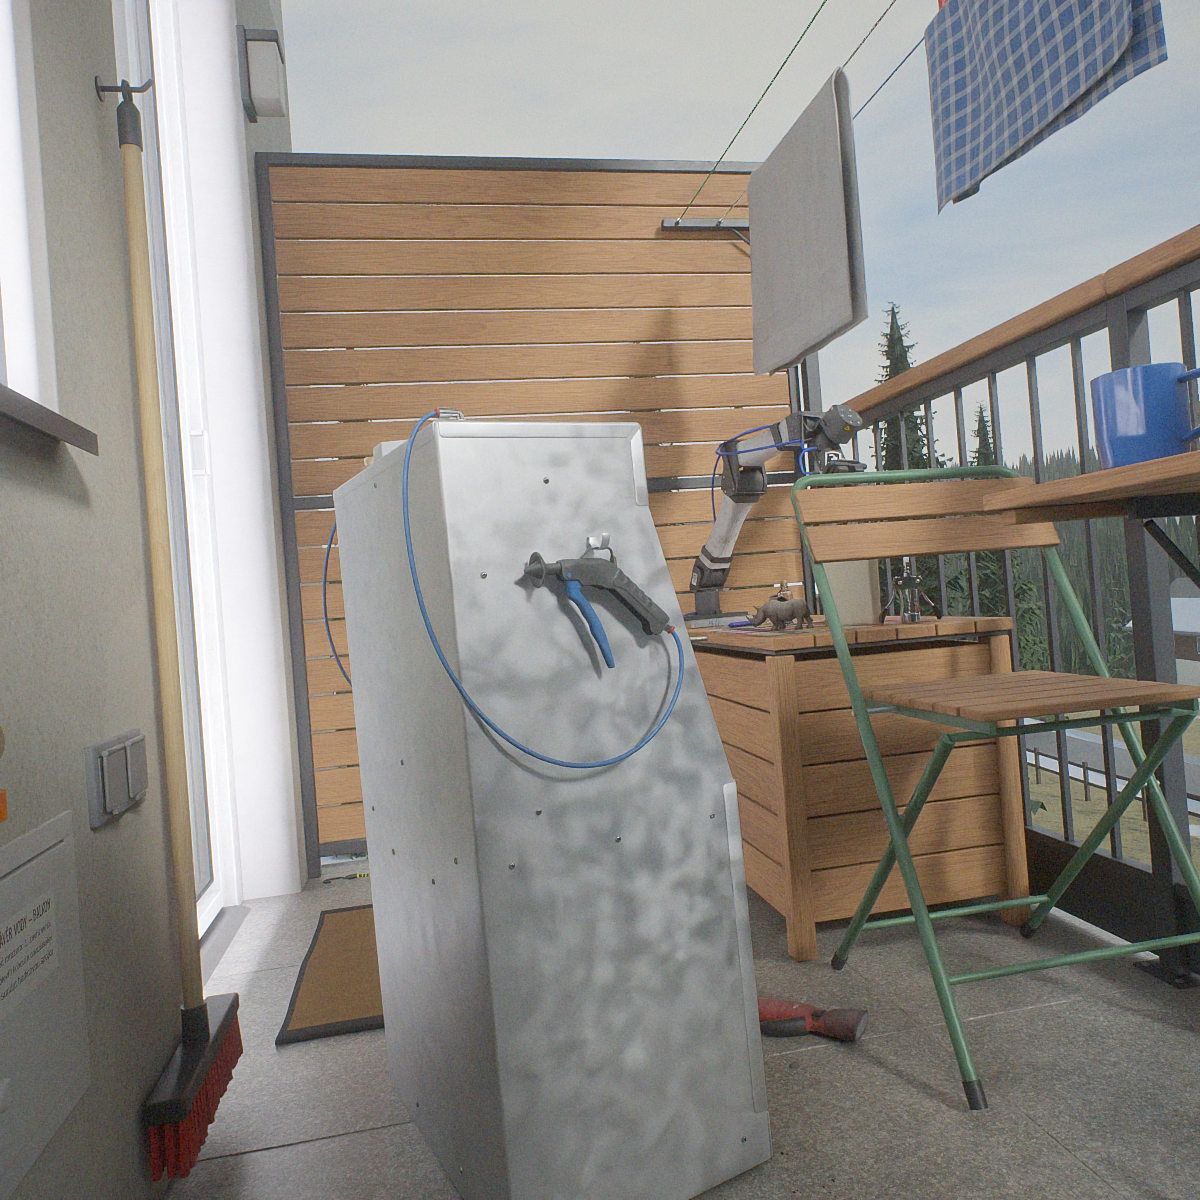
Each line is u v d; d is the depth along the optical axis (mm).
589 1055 893
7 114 889
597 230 2419
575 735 904
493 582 869
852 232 1759
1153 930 1422
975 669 1607
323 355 2275
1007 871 1608
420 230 2328
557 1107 873
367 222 2303
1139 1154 968
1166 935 1376
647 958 931
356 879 2202
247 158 2153
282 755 2131
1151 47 1184
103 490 1003
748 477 2078
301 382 2263
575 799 900
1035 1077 1129
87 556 941
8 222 887
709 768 981
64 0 997
